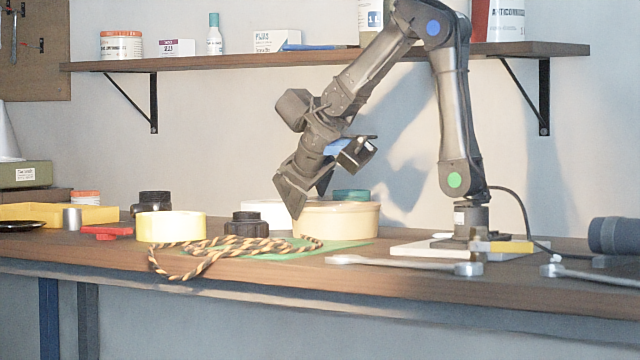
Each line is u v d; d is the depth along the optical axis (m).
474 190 2.275
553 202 2.575
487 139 2.664
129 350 3.373
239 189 3.102
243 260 2.199
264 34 2.848
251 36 3.055
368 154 2.413
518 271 2.013
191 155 3.197
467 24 2.296
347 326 2.917
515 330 1.902
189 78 3.189
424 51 2.483
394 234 2.623
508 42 2.367
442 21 2.247
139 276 2.399
